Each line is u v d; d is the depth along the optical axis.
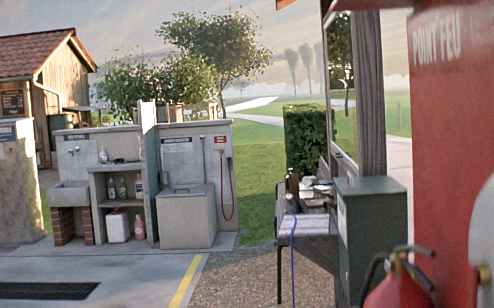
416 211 1.211
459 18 0.831
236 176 9.020
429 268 1.110
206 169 5.325
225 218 5.254
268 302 3.465
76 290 3.866
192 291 3.743
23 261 4.659
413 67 1.160
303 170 5.175
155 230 5.044
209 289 3.778
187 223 4.806
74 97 13.435
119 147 5.373
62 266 4.474
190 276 4.070
